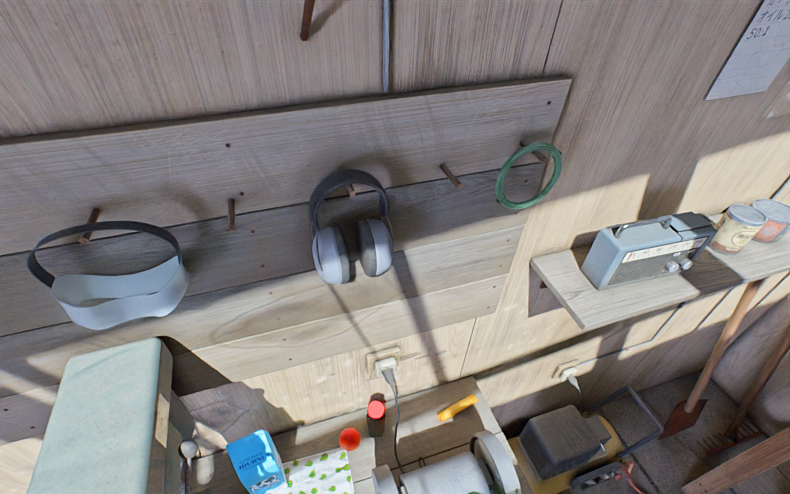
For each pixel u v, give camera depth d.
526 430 1.469
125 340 0.673
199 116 0.490
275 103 0.509
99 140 0.454
